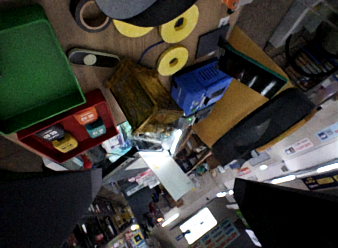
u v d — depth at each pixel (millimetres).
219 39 430
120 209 8025
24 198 51
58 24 217
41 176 57
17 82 243
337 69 2283
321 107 4446
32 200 54
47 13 200
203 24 369
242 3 332
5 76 226
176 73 460
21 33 198
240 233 12610
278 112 1190
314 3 2071
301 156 6065
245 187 92
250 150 1476
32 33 205
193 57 452
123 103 330
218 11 360
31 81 255
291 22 2396
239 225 12832
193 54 441
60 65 262
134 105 318
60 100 309
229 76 478
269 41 2815
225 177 12081
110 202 6619
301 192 62
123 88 333
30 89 265
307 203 56
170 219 12520
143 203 1900
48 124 311
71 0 202
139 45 324
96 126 413
